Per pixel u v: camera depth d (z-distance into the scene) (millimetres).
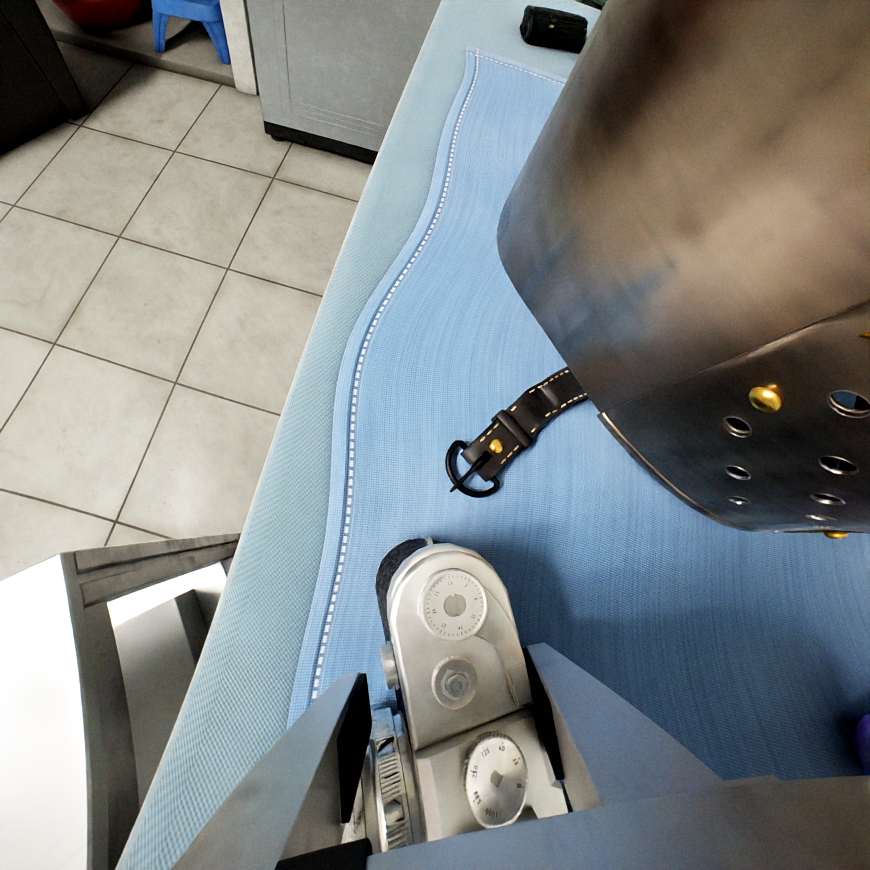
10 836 243
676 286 123
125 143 1211
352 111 1149
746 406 117
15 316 957
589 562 187
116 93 1281
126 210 1124
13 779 250
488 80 307
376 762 113
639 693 168
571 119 160
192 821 133
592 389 176
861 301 84
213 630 159
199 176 1210
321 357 208
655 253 126
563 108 171
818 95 77
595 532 193
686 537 199
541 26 327
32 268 1011
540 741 104
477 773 94
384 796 106
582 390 194
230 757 139
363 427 194
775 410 108
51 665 269
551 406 206
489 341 224
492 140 282
